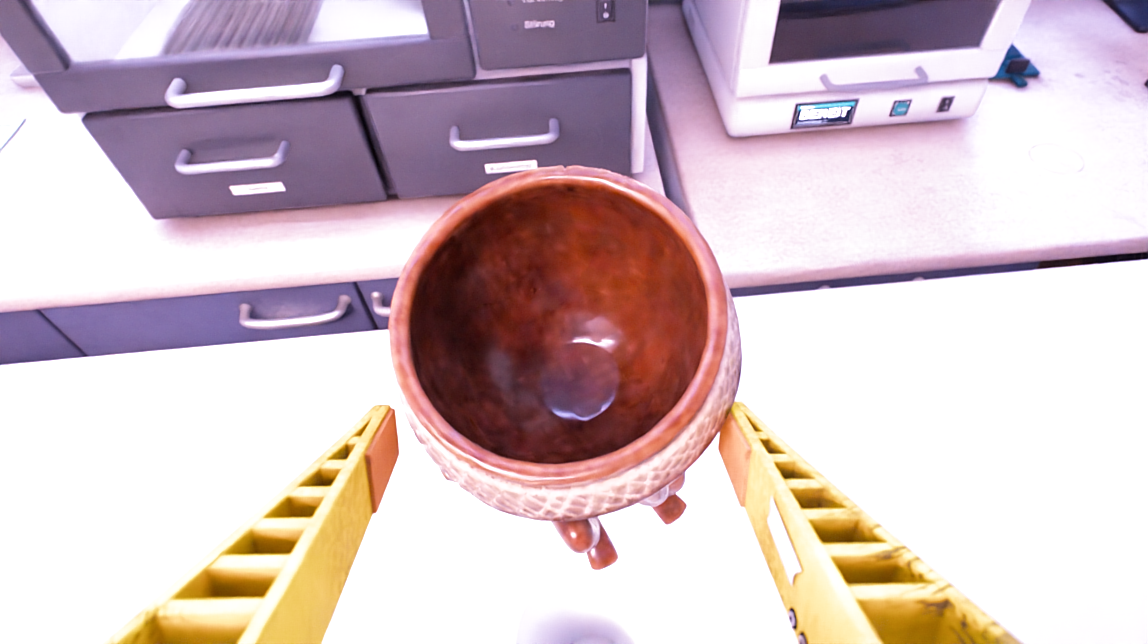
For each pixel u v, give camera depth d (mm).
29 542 583
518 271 184
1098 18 1134
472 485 141
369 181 759
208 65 636
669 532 564
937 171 889
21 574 565
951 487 579
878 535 108
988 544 545
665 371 181
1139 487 571
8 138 948
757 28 808
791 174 899
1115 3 1143
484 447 163
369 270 761
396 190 774
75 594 552
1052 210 831
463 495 594
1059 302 706
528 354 194
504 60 657
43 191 868
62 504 605
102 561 569
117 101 657
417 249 148
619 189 150
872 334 690
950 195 857
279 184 752
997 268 857
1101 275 728
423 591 541
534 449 177
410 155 736
